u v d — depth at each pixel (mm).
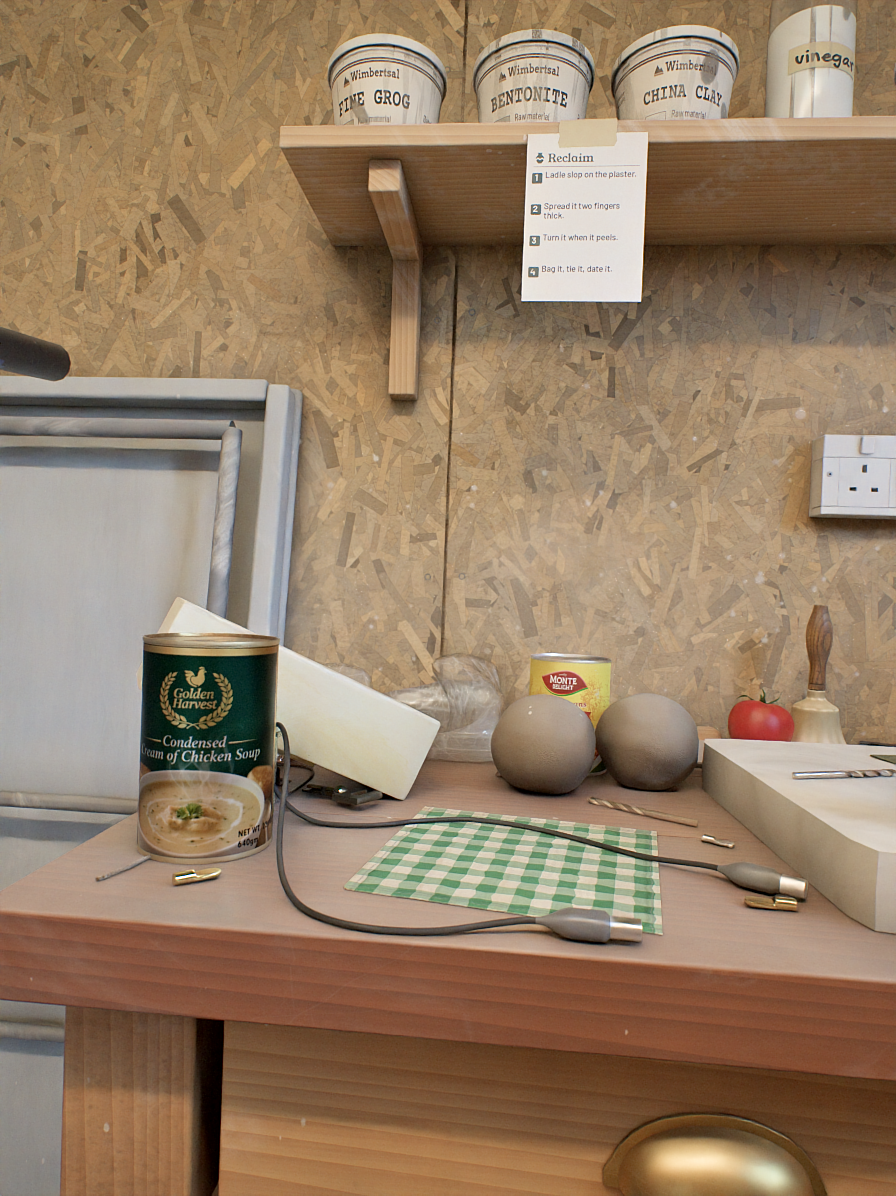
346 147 695
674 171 713
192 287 914
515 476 882
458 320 886
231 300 910
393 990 343
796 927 373
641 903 393
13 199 933
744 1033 329
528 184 678
